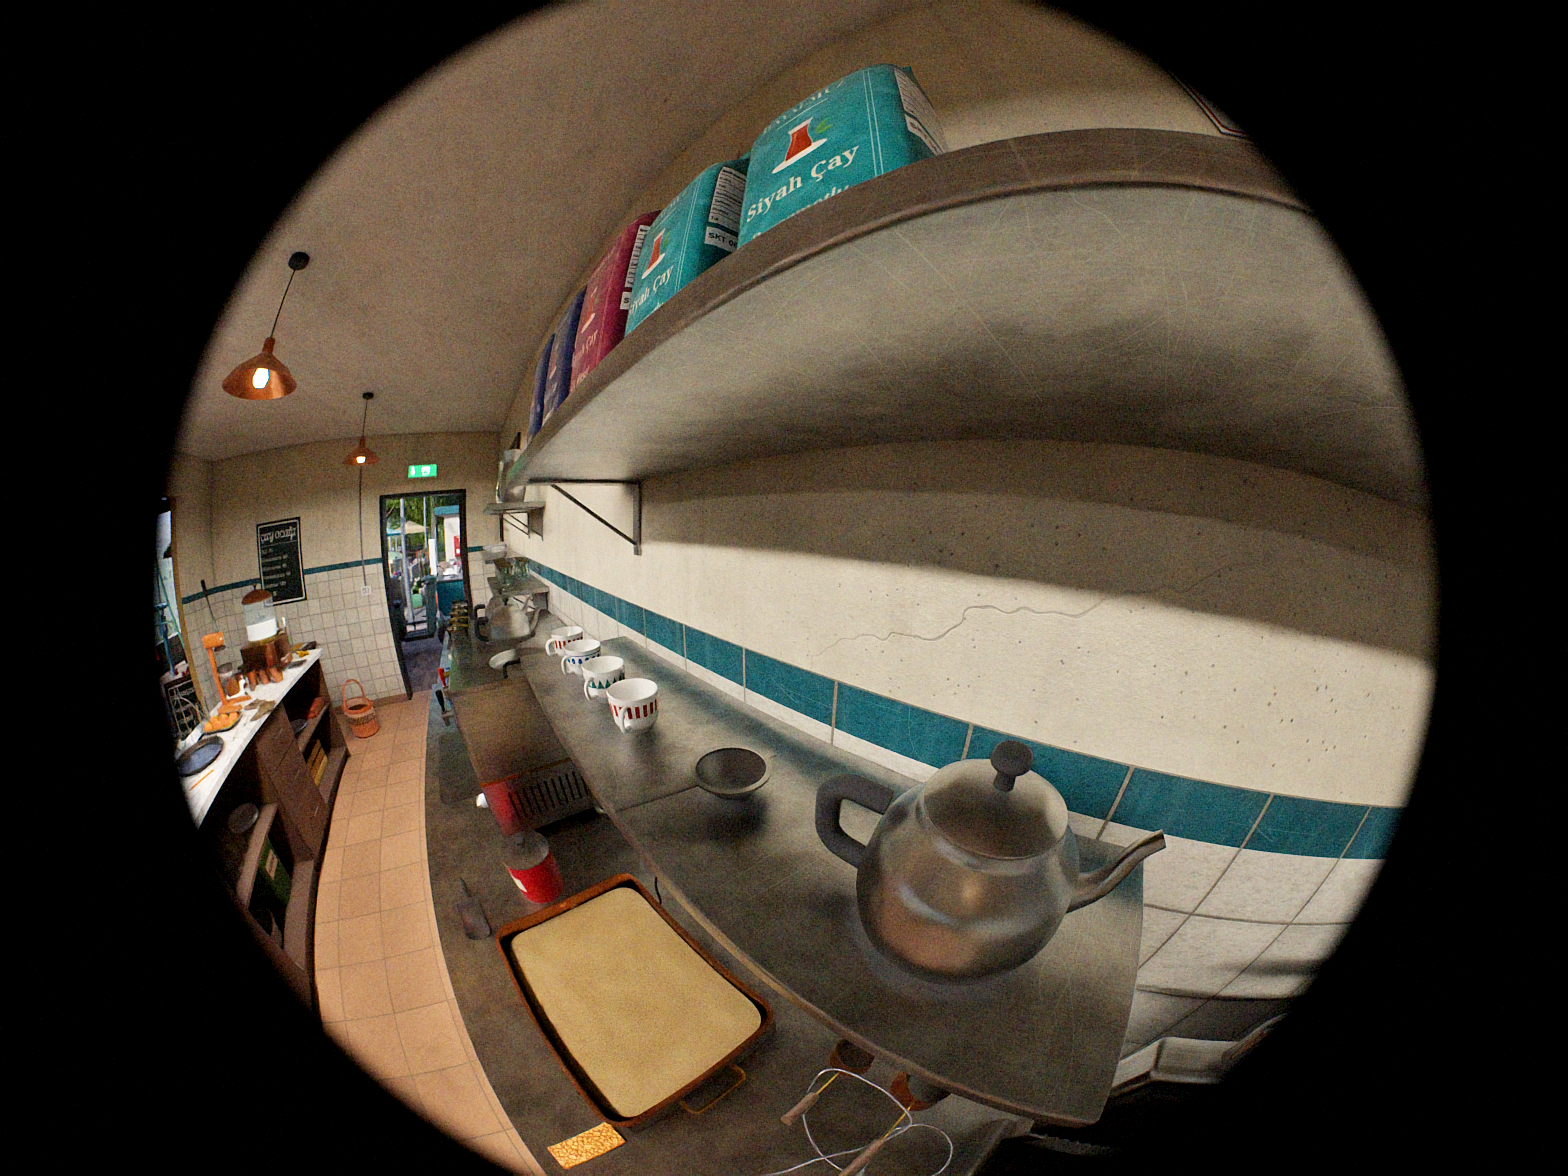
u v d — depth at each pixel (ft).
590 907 1.498
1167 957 0.441
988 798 0.502
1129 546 0.650
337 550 5.651
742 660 1.625
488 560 5.078
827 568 1.254
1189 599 0.556
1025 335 0.320
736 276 0.295
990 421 0.684
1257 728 0.411
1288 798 0.298
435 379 4.626
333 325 1.536
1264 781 0.371
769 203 0.360
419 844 3.561
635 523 2.137
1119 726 0.689
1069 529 0.746
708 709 1.551
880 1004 0.399
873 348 0.429
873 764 1.196
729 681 1.714
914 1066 0.264
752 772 1.082
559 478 1.655
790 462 1.299
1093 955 0.377
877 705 1.187
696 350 0.440
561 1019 0.757
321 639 5.310
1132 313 0.204
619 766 1.094
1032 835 0.423
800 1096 0.698
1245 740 0.434
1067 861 0.418
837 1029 0.366
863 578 1.166
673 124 1.262
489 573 10.109
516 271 2.670
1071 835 0.474
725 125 1.236
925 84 0.499
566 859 2.114
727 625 1.663
